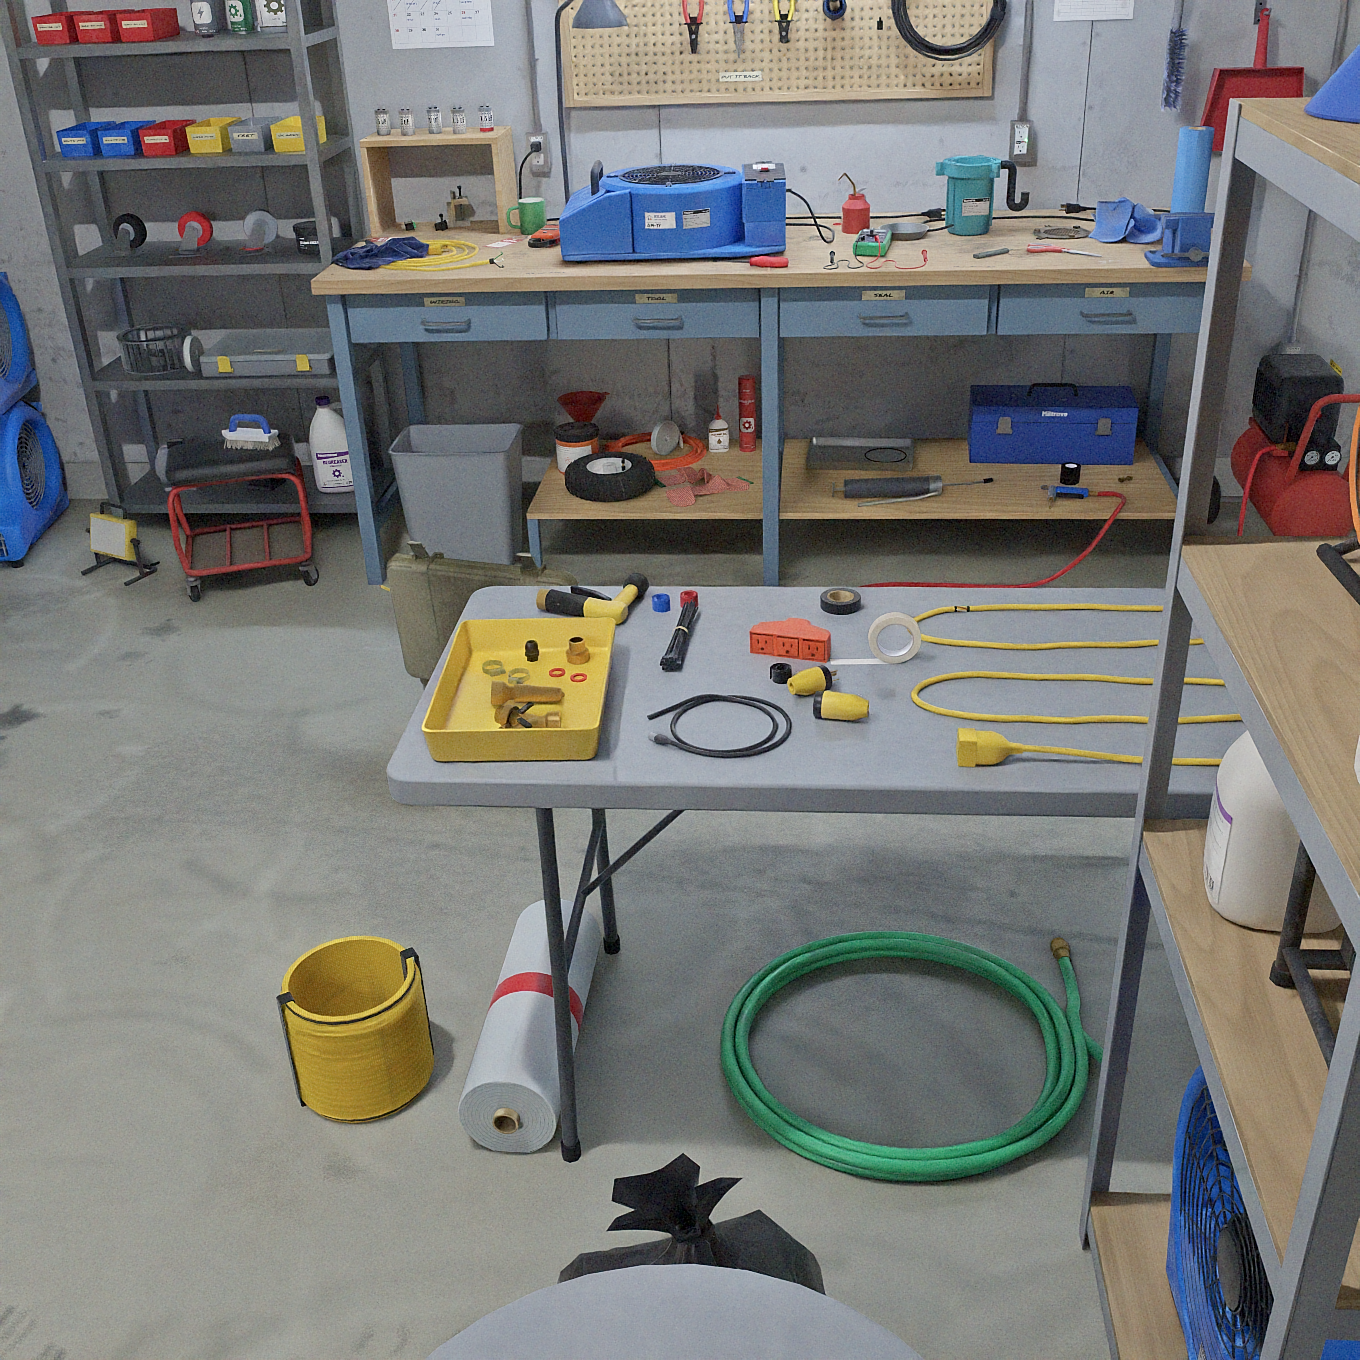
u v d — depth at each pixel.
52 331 4.784
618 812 3.233
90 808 3.323
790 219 4.333
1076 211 4.265
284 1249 2.218
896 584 4.191
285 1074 2.550
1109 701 2.094
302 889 3.024
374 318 3.973
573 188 4.427
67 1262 2.209
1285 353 4.431
